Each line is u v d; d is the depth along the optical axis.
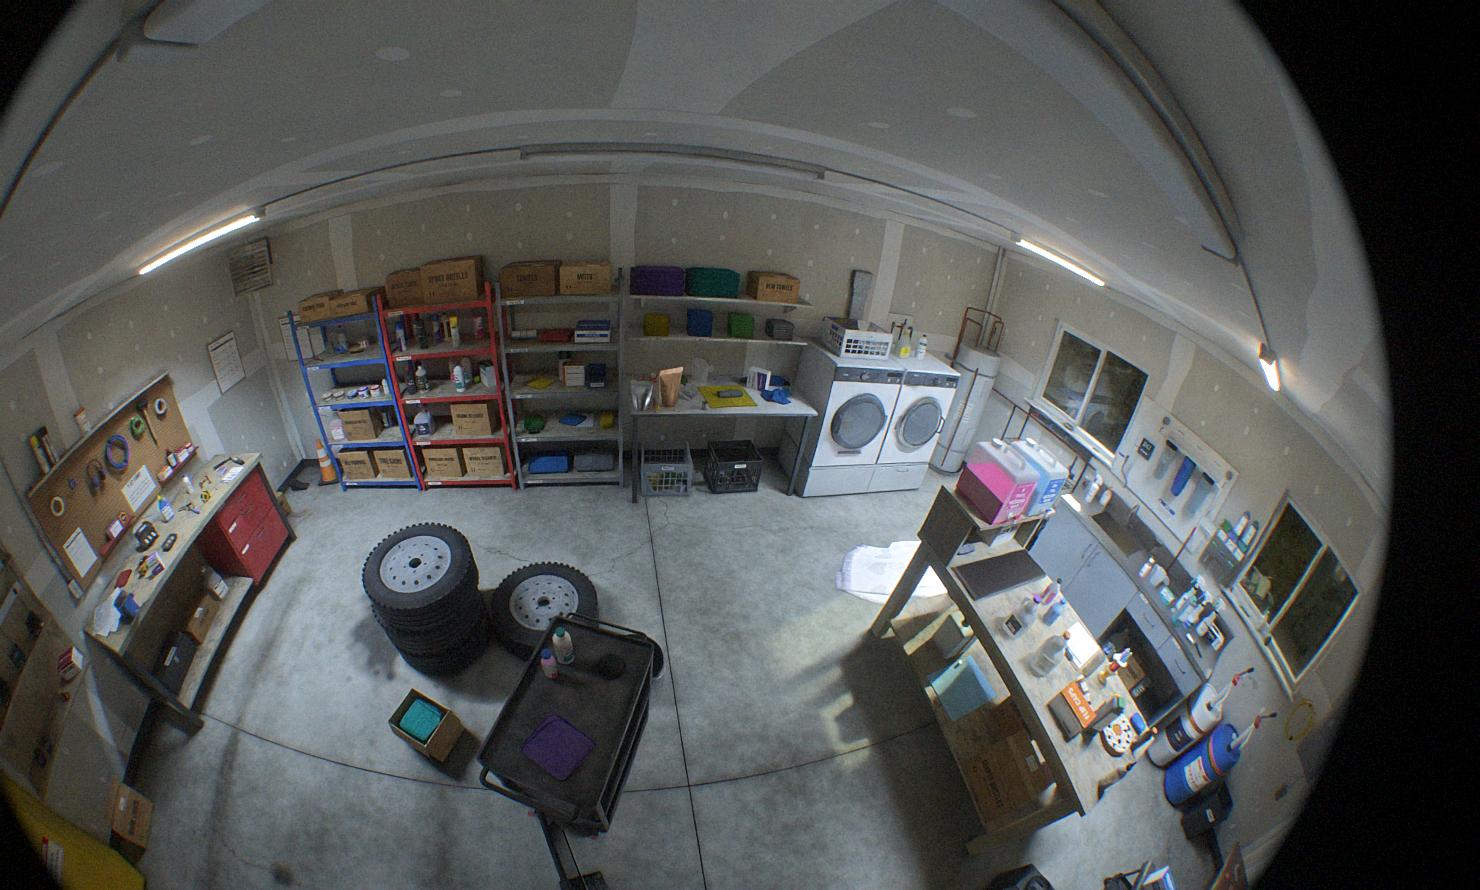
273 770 1.317
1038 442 3.168
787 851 1.411
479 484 3.763
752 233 3.154
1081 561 2.154
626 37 0.374
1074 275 2.444
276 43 0.164
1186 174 0.110
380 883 1.030
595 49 0.414
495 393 3.215
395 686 2.035
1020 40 0.118
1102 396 4.966
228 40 0.110
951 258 3.335
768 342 3.387
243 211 1.101
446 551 2.209
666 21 0.323
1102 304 2.196
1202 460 1.307
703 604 2.787
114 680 0.857
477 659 2.299
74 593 0.702
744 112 0.750
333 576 2.650
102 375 1.077
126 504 1.324
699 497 3.766
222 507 1.991
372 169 1.195
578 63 0.469
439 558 2.141
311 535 2.967
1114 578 1.807
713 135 1.081
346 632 2.273
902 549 3.196
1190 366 1.376
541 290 2.853
